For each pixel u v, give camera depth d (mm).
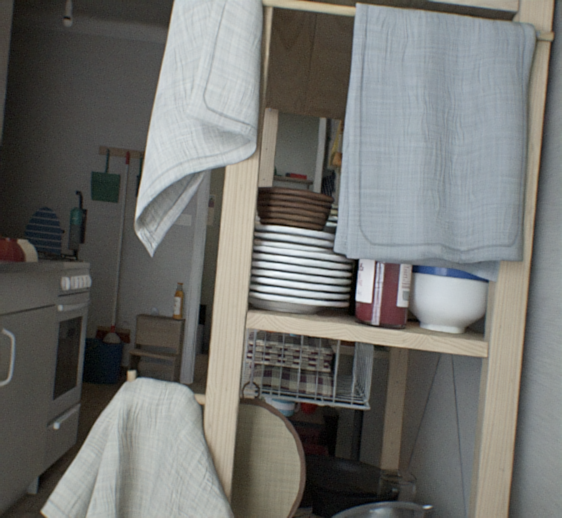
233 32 814
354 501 1340
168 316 5455
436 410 1411
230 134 866
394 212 846
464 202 844
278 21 1016
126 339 5500
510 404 870
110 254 5551
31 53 5545
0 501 2420
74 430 3302
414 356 1682
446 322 944
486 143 834
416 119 831
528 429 902
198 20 851
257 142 869
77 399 3307
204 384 5593
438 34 837
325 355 1264
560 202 862
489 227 831
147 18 5357
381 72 842
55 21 5532
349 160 837
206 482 840
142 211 888
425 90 829
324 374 1208
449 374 1332
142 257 5551
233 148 866
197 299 5555
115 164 5548
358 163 837
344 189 890
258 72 836
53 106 5546
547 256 889
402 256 841
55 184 5549
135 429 882
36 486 2844
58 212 5550
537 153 869
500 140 828
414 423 1614
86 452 855
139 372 5543
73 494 842
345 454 2973
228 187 869
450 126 844
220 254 870
